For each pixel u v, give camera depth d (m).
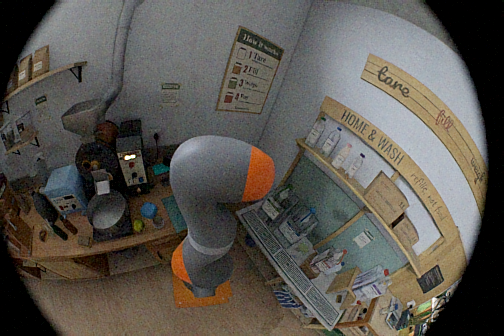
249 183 0.241
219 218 0.301
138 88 0.655
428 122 0.300
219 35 0.687
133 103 0.695
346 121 0.823
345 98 0.831
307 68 1.013
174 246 0.869
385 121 0.611
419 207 0.410
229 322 0.787
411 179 0.456
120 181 0.635
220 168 0.225
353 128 0.790
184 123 1.036
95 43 0.274
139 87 0.655
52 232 0.237
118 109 0.648
